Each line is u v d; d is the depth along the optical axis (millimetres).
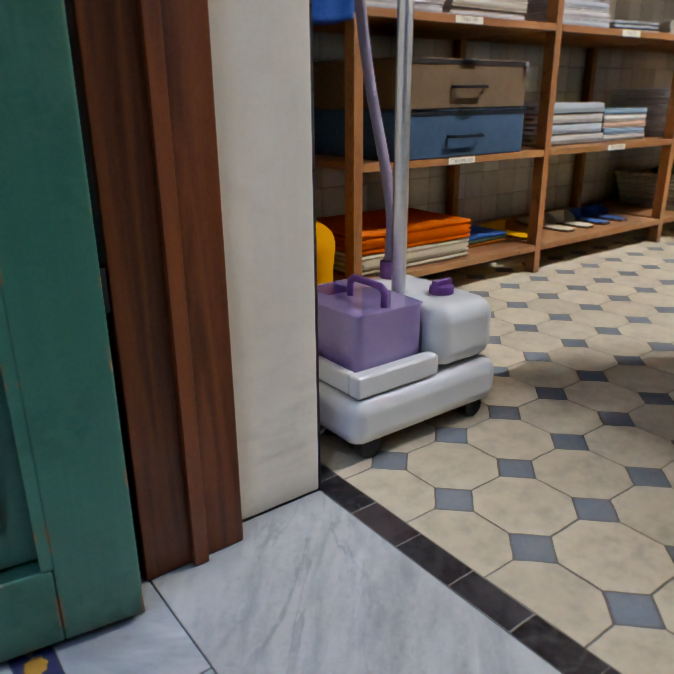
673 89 2630
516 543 939
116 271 733
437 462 1147
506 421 1289
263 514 1008
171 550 878
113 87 679
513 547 931
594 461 1147
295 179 887
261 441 972
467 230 2141
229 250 855
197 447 845
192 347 816
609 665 738
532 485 1078
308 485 1053
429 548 930
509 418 1301
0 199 597
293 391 983
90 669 737
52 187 615
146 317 769
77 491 715
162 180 724
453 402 1235
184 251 775
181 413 818
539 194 2263
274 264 903
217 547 924
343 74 1908
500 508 1019
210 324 822
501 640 773
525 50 2656
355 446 1157
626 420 1290
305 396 1000
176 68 713
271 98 834
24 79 579
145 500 834
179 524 875
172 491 854
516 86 2053
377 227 2024
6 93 576
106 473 725
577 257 2575
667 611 814
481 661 744
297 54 839
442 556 914
